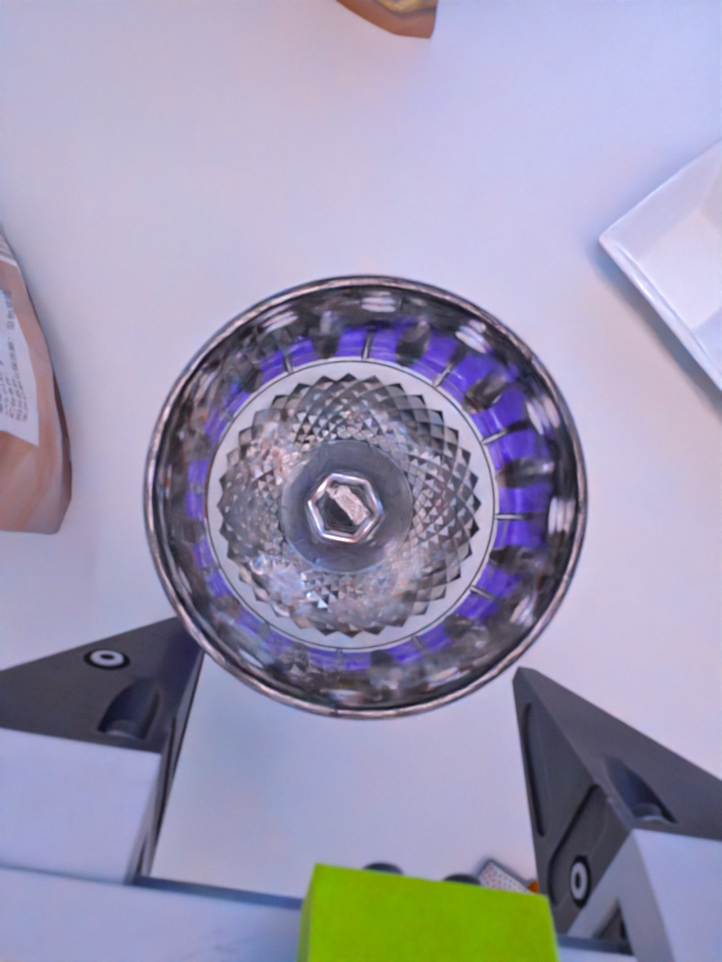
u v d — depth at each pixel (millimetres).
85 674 133
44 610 314
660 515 329
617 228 307
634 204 335
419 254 329
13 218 321
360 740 319
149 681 135
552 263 332
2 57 323
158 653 148
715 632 328
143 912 90
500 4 336
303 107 329
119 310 321
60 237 321
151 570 317
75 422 318
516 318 330
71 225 322
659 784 136
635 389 331
